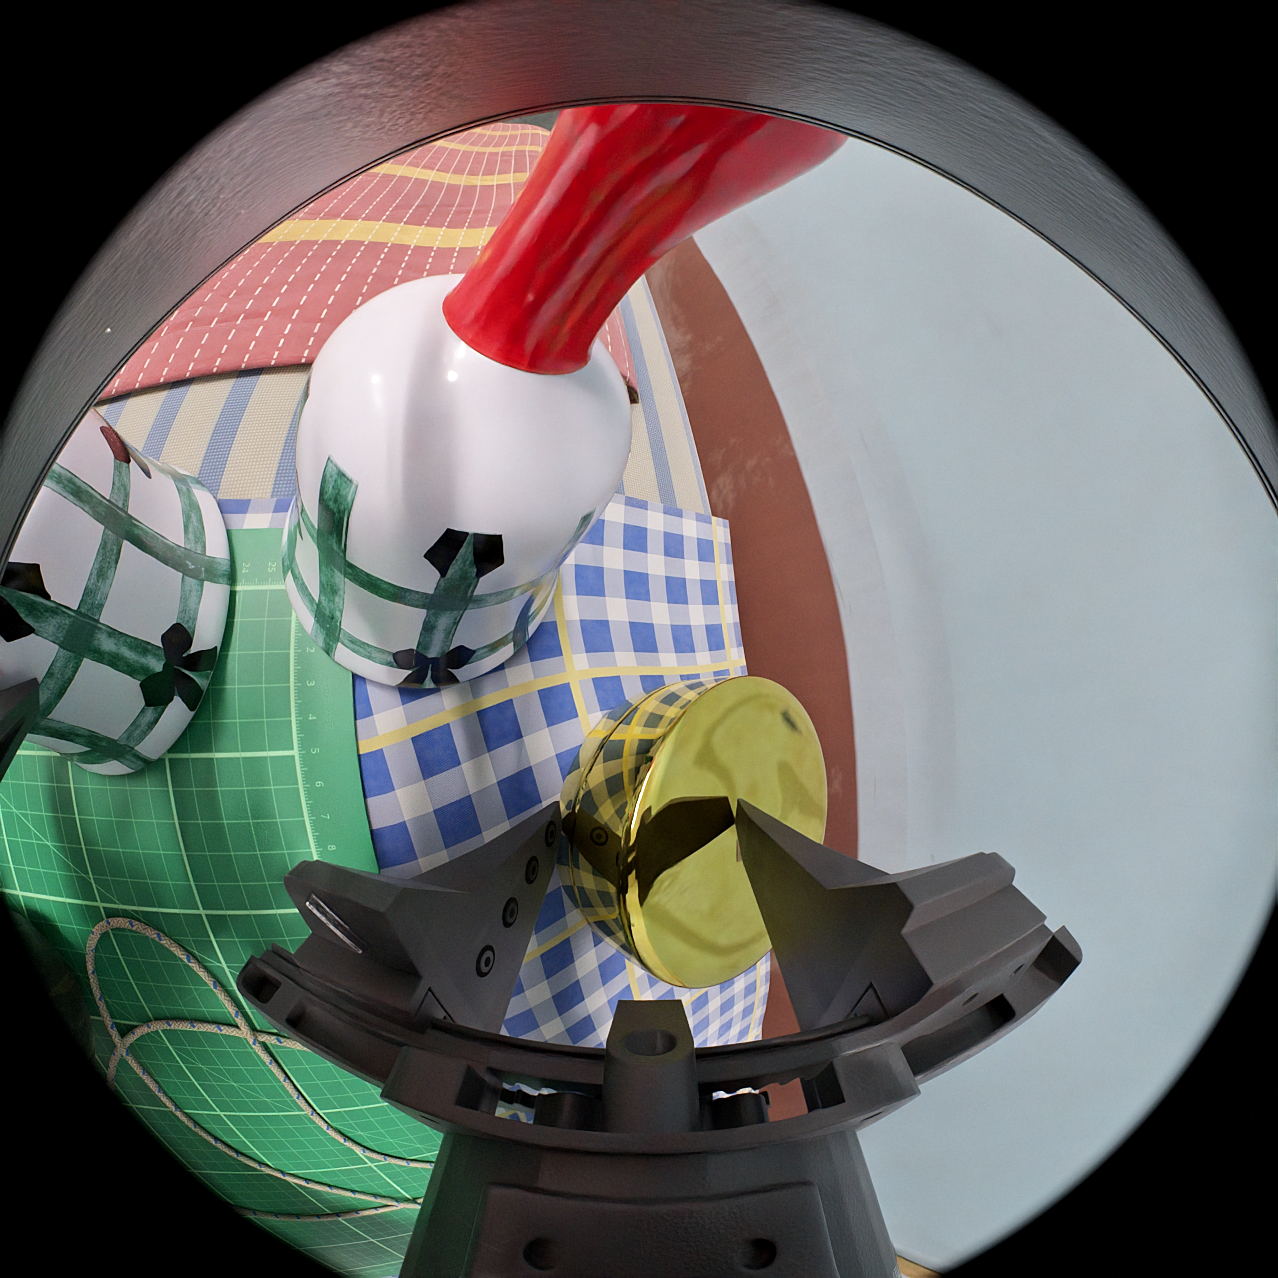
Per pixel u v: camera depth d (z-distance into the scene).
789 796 0.138
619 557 0.159
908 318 0.134
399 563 0.050
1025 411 0.099
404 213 0.084
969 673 0.156
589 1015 0.116
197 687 0.052
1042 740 0.119
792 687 0.258
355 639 0.075
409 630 0.073
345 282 0.074
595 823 0.101
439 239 0.100
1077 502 0.089
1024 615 0.127
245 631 0.068
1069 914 0.083
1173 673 0.050
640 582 0.165
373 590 0.057
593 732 0.135
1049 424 0.089
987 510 0.135
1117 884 0.061
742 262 0.217
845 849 0.223
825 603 0.231
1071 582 0.101
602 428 0.053
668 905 0.094
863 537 0.203
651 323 0.209
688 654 0.177
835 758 0.232
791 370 0.217
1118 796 0.074
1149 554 0.057
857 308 0.158
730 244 0.219
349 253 0.071
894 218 0.098
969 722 0.157
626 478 0.169
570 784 0.122
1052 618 0.113
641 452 0.179
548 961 0.112
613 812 0.097
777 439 0.241
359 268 0.077
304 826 0.072
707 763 0.110
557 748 0.131
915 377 0.147
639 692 0.152
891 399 0.165
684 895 0.098
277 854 0.064
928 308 0.120
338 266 0.069
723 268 0.235
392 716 0.098
